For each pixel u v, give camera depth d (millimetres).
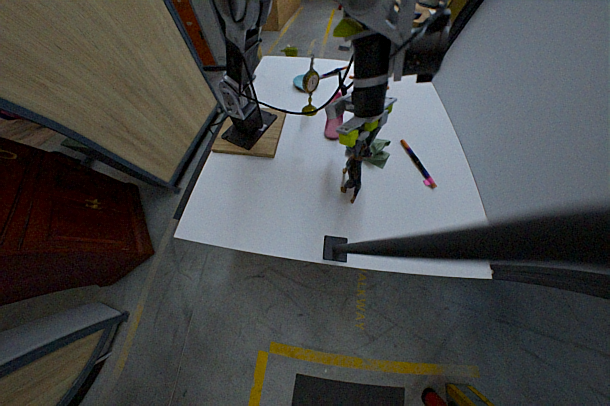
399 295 991
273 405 743
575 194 216
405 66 160
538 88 268
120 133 762
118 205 1017
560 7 259
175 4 1337
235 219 367
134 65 735
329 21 3070
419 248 78
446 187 405
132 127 824
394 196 393
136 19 675
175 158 1209
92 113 608
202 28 1571
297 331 912
